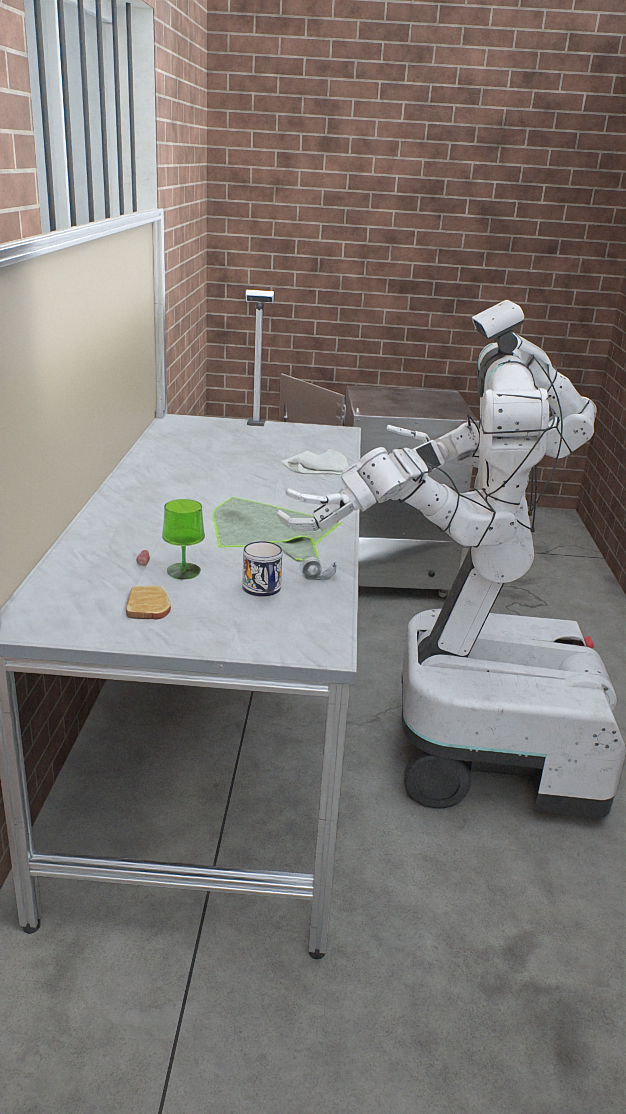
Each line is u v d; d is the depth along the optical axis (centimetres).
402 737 264.5
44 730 225.1
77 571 185.4
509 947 195.6
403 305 410.7
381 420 313.5
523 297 405.6
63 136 239.6
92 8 255.3
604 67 363.2
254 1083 163.8
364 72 369.7
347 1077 165.8
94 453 224.6
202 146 376.5
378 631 323.0
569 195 385.3
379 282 406.8
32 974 182.5
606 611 348.0
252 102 377.4
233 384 432.8
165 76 300.6
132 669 159.3
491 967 190.4
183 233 350.8
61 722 239.0
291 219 397.3
